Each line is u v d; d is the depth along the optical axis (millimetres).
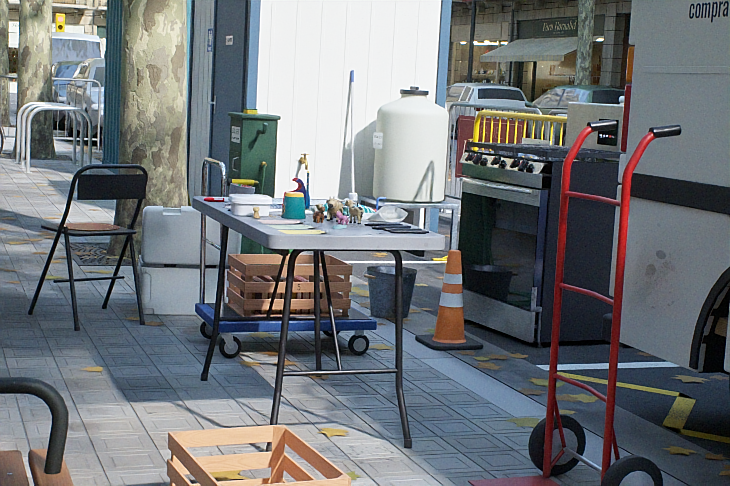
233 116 7255
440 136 9291
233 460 3490
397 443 4261
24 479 2311
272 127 7167
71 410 4459
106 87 16075
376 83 9717
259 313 5569
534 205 5933
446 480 3884
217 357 5436
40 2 16979
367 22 9625
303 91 9529
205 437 3448
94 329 5891
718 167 4133
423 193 9267
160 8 8067
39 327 5889
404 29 9734
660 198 4435
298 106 9532
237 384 4970
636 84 4613
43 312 6240
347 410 4662
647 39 4546
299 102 9530
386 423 4508
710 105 4178
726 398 5175
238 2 9685
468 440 4345
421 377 5263
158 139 8181
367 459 4059
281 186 9573
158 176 8212
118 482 3699
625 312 4672
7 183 13164
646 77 4550
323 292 5628
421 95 9345
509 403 4898
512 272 6113
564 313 6036
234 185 4896
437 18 9813
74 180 5768
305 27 9466
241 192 4890
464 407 4803
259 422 4431
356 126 9710
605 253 6093
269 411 4588
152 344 5628
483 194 6359
